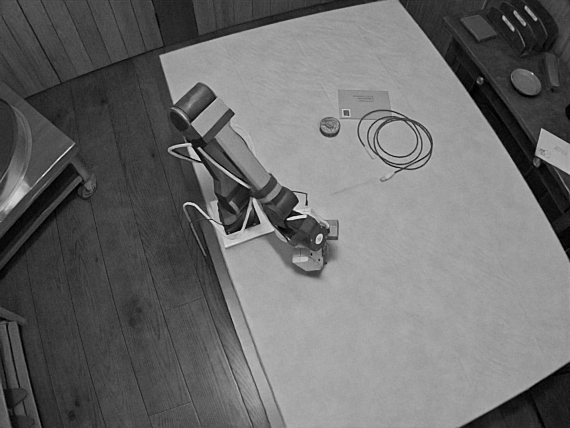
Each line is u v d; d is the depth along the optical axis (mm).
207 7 2286
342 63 1425
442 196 1228
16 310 1798
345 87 1382
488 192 1236
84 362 1719
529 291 1114
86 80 2331
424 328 1078
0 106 1673
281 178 1246
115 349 1747
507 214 1208
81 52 2194
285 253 1157
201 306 1830
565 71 1359
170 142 2155
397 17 1528
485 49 1379
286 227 964
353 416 992
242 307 1098
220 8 2326
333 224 1007
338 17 1519
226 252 1157
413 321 1085
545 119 1264
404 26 1509
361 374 1033
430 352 1053
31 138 1699
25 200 1609
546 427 1523
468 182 1248
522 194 1235
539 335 1064
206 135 828
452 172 1261
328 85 1384
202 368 1726
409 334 1072
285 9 2508
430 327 1079
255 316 1090
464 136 1314
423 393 1012
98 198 2029
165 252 1924
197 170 1255
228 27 2487
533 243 1171
